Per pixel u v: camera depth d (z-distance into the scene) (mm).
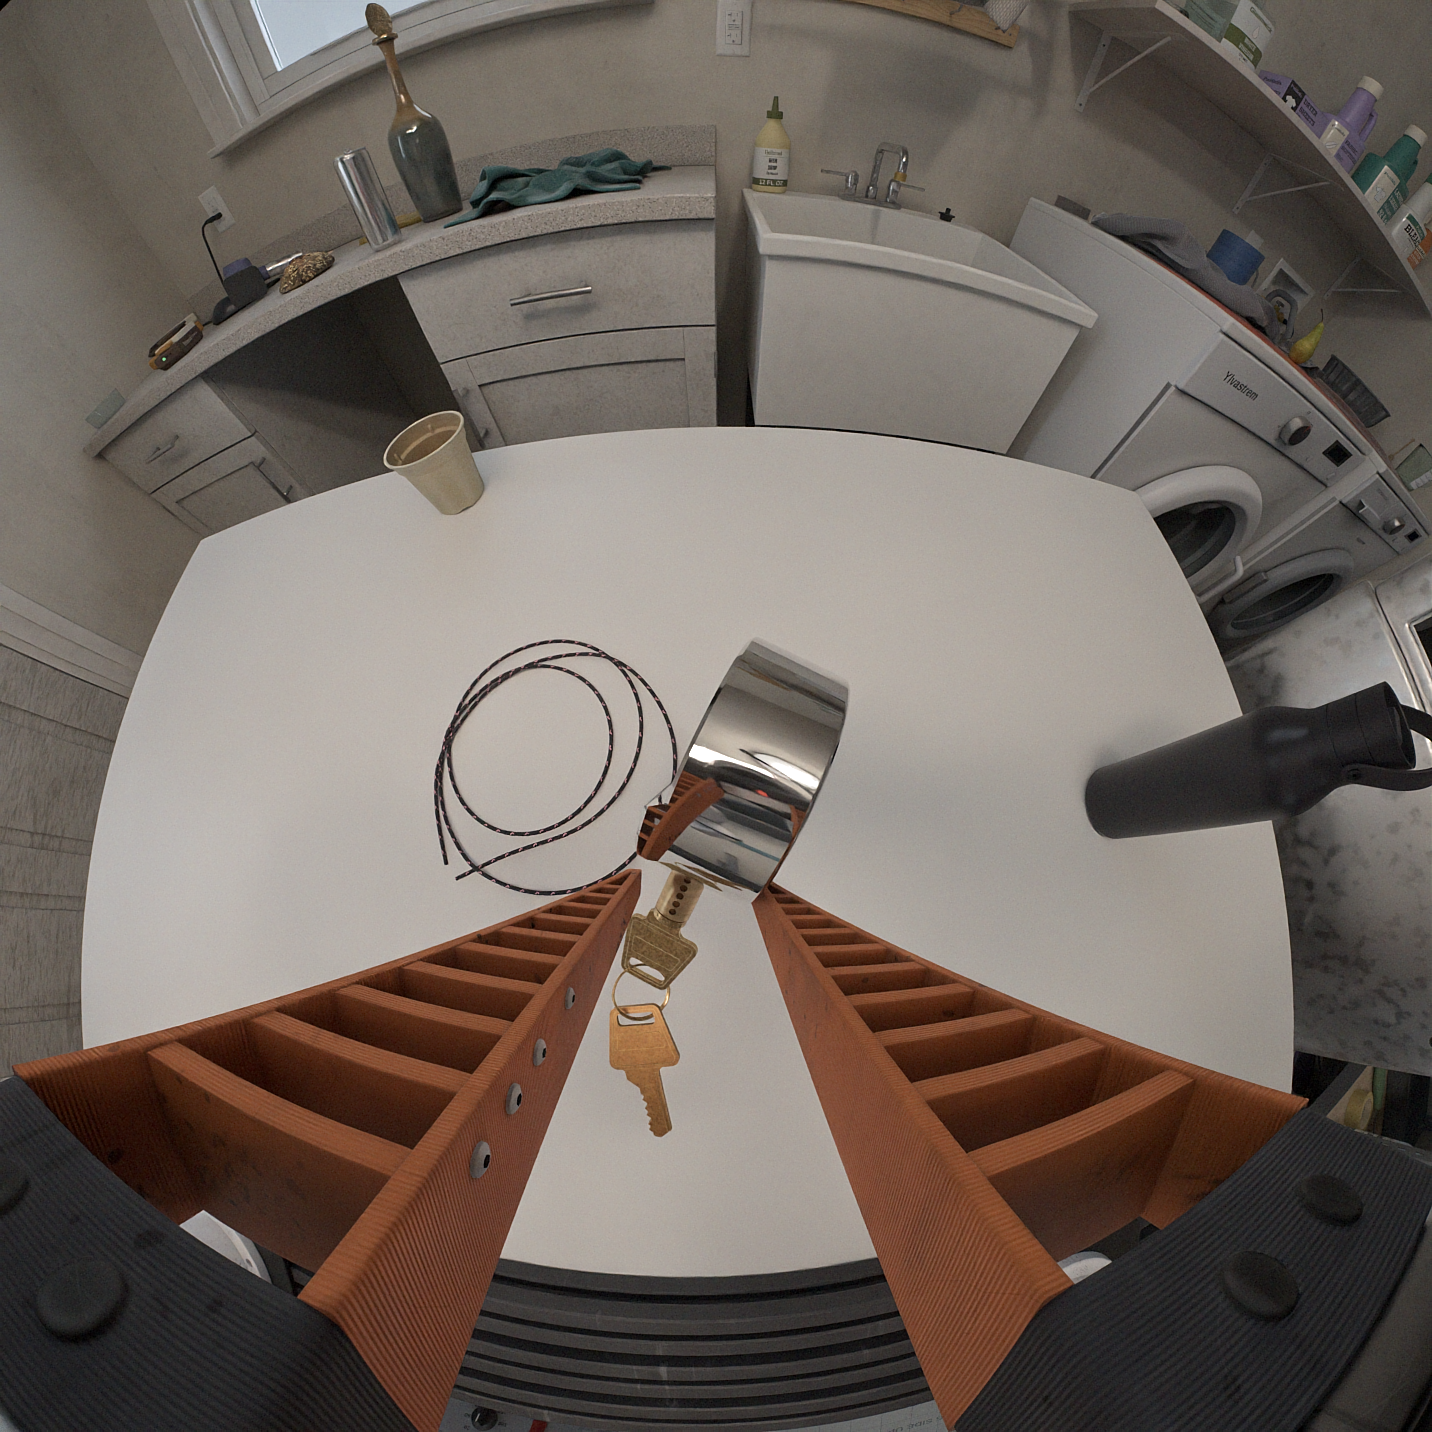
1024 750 313
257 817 259
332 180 312
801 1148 215
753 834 85
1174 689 346
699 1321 138
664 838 90
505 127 357
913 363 563
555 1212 187
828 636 337
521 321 478
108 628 412
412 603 335
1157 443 468
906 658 334
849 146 465
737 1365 124
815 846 284
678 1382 116
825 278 437
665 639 330
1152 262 306
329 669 309
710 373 622
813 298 468
